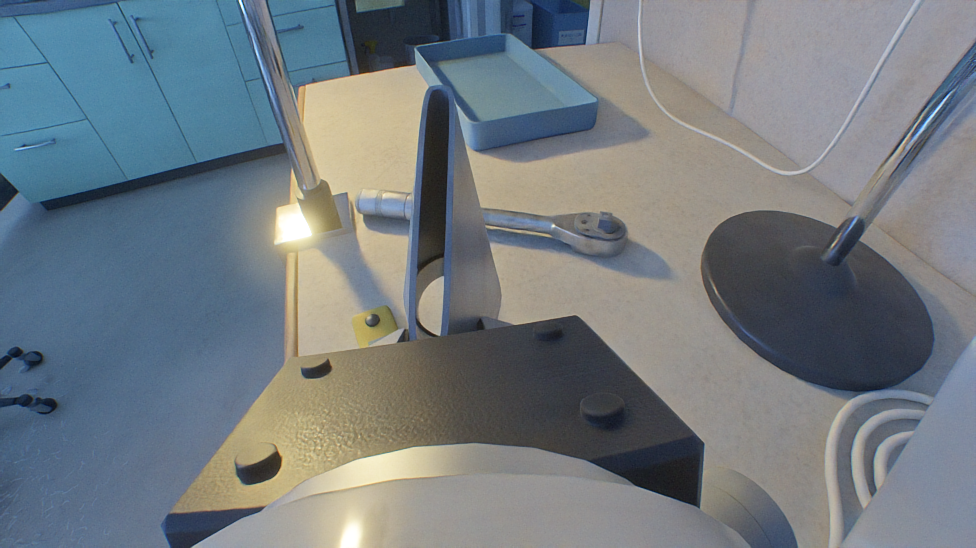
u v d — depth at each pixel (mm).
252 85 1775
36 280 1530
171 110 1735
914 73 344
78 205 1893
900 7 342
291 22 1649
